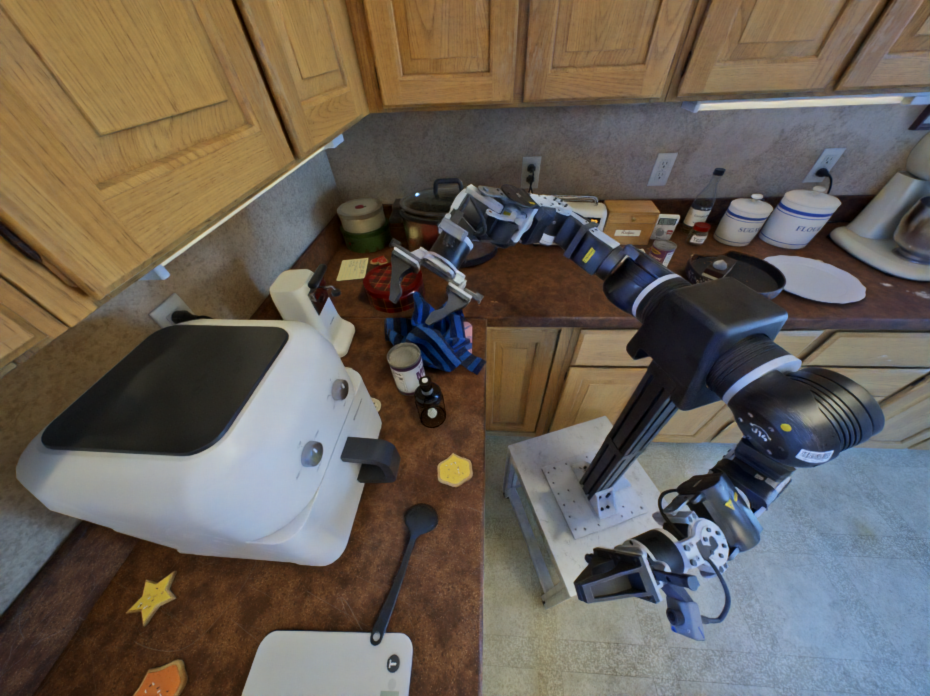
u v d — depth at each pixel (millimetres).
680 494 485
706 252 1136
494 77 762
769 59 717
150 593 486
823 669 1019
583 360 1063
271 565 513
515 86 788
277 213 922
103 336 507
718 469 501
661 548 392
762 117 1047
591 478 908
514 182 1235
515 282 1050
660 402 569
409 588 485
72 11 226
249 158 394
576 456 1059
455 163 1197
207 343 412
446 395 737
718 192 1224
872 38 682
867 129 1056
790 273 1015
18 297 215
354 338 887
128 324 543
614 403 1242
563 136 1115
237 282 778
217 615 471
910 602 1125
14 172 199
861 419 335
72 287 243
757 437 397
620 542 888
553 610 1148
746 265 1017
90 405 348
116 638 457
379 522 551
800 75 731
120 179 260
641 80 752
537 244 1211
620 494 969
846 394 343
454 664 425
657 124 1076
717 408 1241
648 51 717
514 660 1061
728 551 436
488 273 1095
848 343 945
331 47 596
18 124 200
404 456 635
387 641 430
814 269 1025
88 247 236
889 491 1385
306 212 1069
